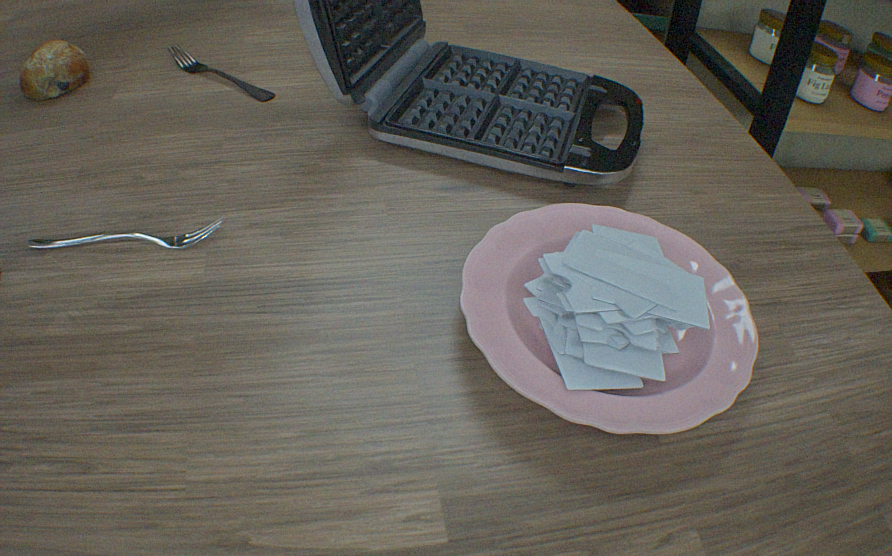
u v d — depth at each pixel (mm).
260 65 815
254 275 531
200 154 657
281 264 543
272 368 463
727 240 611
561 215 568
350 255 557
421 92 727
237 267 537
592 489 408
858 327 533
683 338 498
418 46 775
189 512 373
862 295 567
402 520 385
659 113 794
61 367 443
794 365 495
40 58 714
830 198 1407
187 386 444
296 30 906
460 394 459
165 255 541
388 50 717
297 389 452
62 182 611
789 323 531
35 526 347
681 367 472
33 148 656
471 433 436
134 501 373
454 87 729
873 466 420
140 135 680
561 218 567
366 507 389
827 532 380
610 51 928
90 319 480
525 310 508
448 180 646
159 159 647
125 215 577
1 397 415
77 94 751
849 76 1137
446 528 383
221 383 449
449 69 762
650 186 668
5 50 867
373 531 378
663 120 781
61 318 478
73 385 432
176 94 752
